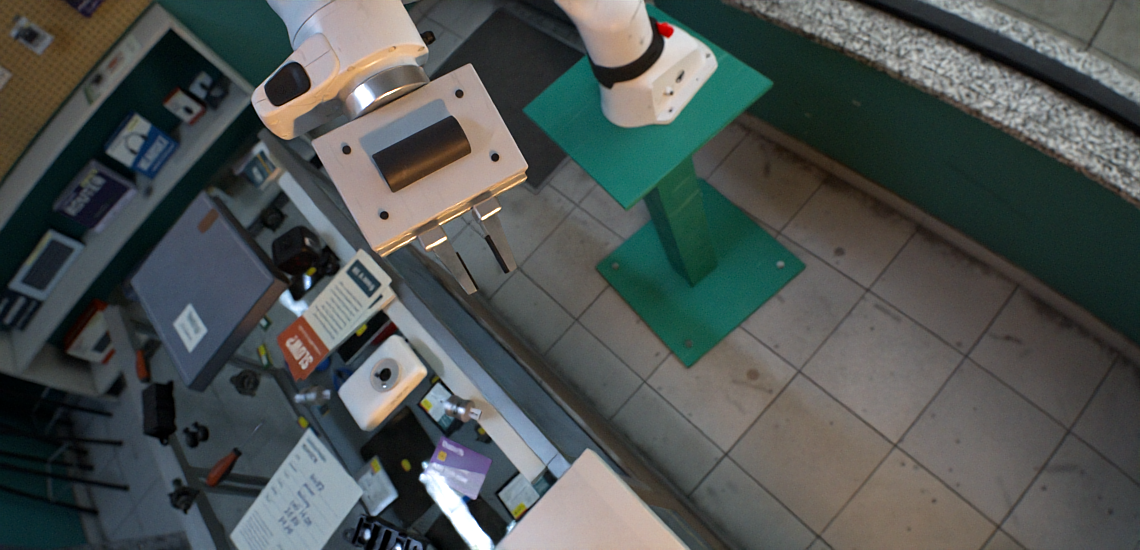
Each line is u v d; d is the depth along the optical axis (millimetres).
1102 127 966
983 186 1273
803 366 1553
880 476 1386
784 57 1471
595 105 1100
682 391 1638
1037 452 1275
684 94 1027
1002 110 1049
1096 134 966
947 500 1312
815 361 1545
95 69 1919
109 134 2083
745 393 1577
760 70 1596
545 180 2086
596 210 1967
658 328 1720
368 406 798
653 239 1836
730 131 1902
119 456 2341
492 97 2336
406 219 409
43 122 1875
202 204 1120
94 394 2359
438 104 415
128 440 2355
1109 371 1273
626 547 649
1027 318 1391
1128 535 1126
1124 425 1217
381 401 795
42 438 2047
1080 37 1595
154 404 948
